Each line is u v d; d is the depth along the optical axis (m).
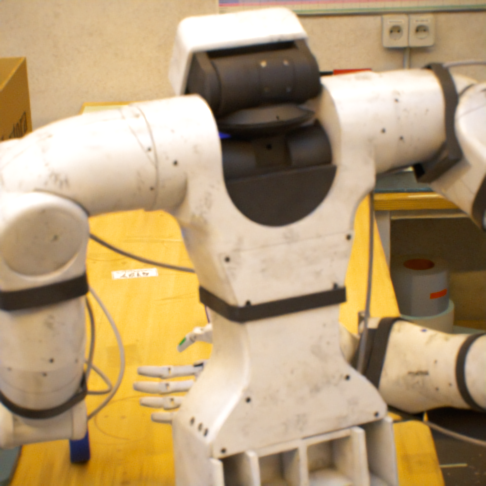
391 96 1.269
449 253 3.688
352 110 1.252
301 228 1.253
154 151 1.185
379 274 2.298
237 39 1.251
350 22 3.456
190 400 1.332
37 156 1.164
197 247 1.268
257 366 1.267
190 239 1.280
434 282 3.404
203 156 1.198
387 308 2.160
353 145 1.255
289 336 1.274
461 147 1.289
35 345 1.236
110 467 1.712
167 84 3.528
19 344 1.237
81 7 3.457
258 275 1.246
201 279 1.310
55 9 3.461
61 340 1.244
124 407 1.867
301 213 1.259
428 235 3.670
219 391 1.298
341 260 1.277
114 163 1.171
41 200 1.155
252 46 1.258
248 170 1.241
